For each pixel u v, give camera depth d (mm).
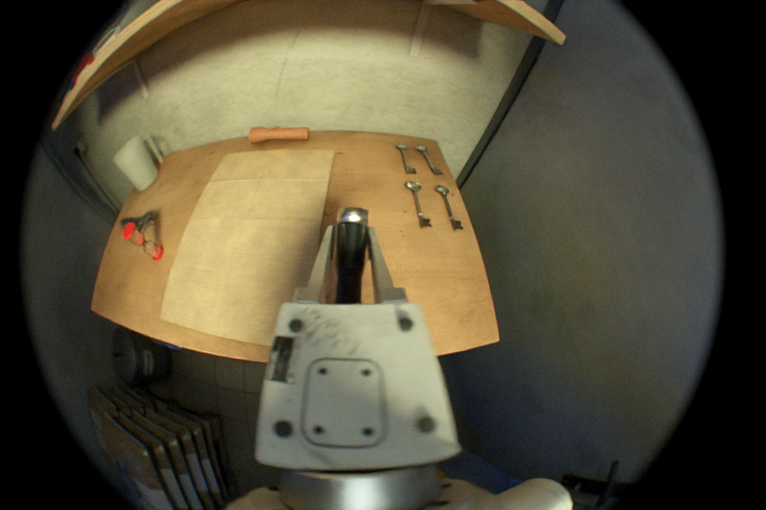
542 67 223
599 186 194
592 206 217
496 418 399
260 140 414
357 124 488
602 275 199
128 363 403
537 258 370
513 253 452
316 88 377
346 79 365
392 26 244
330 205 366
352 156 438
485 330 296
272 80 332
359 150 452
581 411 159
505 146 440
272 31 218
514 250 449
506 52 254
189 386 713
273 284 283
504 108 402
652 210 88
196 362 800
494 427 391
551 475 122
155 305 225
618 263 165
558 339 282
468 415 536
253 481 506
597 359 173
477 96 393
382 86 388
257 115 411
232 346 234
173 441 288
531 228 388
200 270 270
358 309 83
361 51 301
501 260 500
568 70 161
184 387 698
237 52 236
